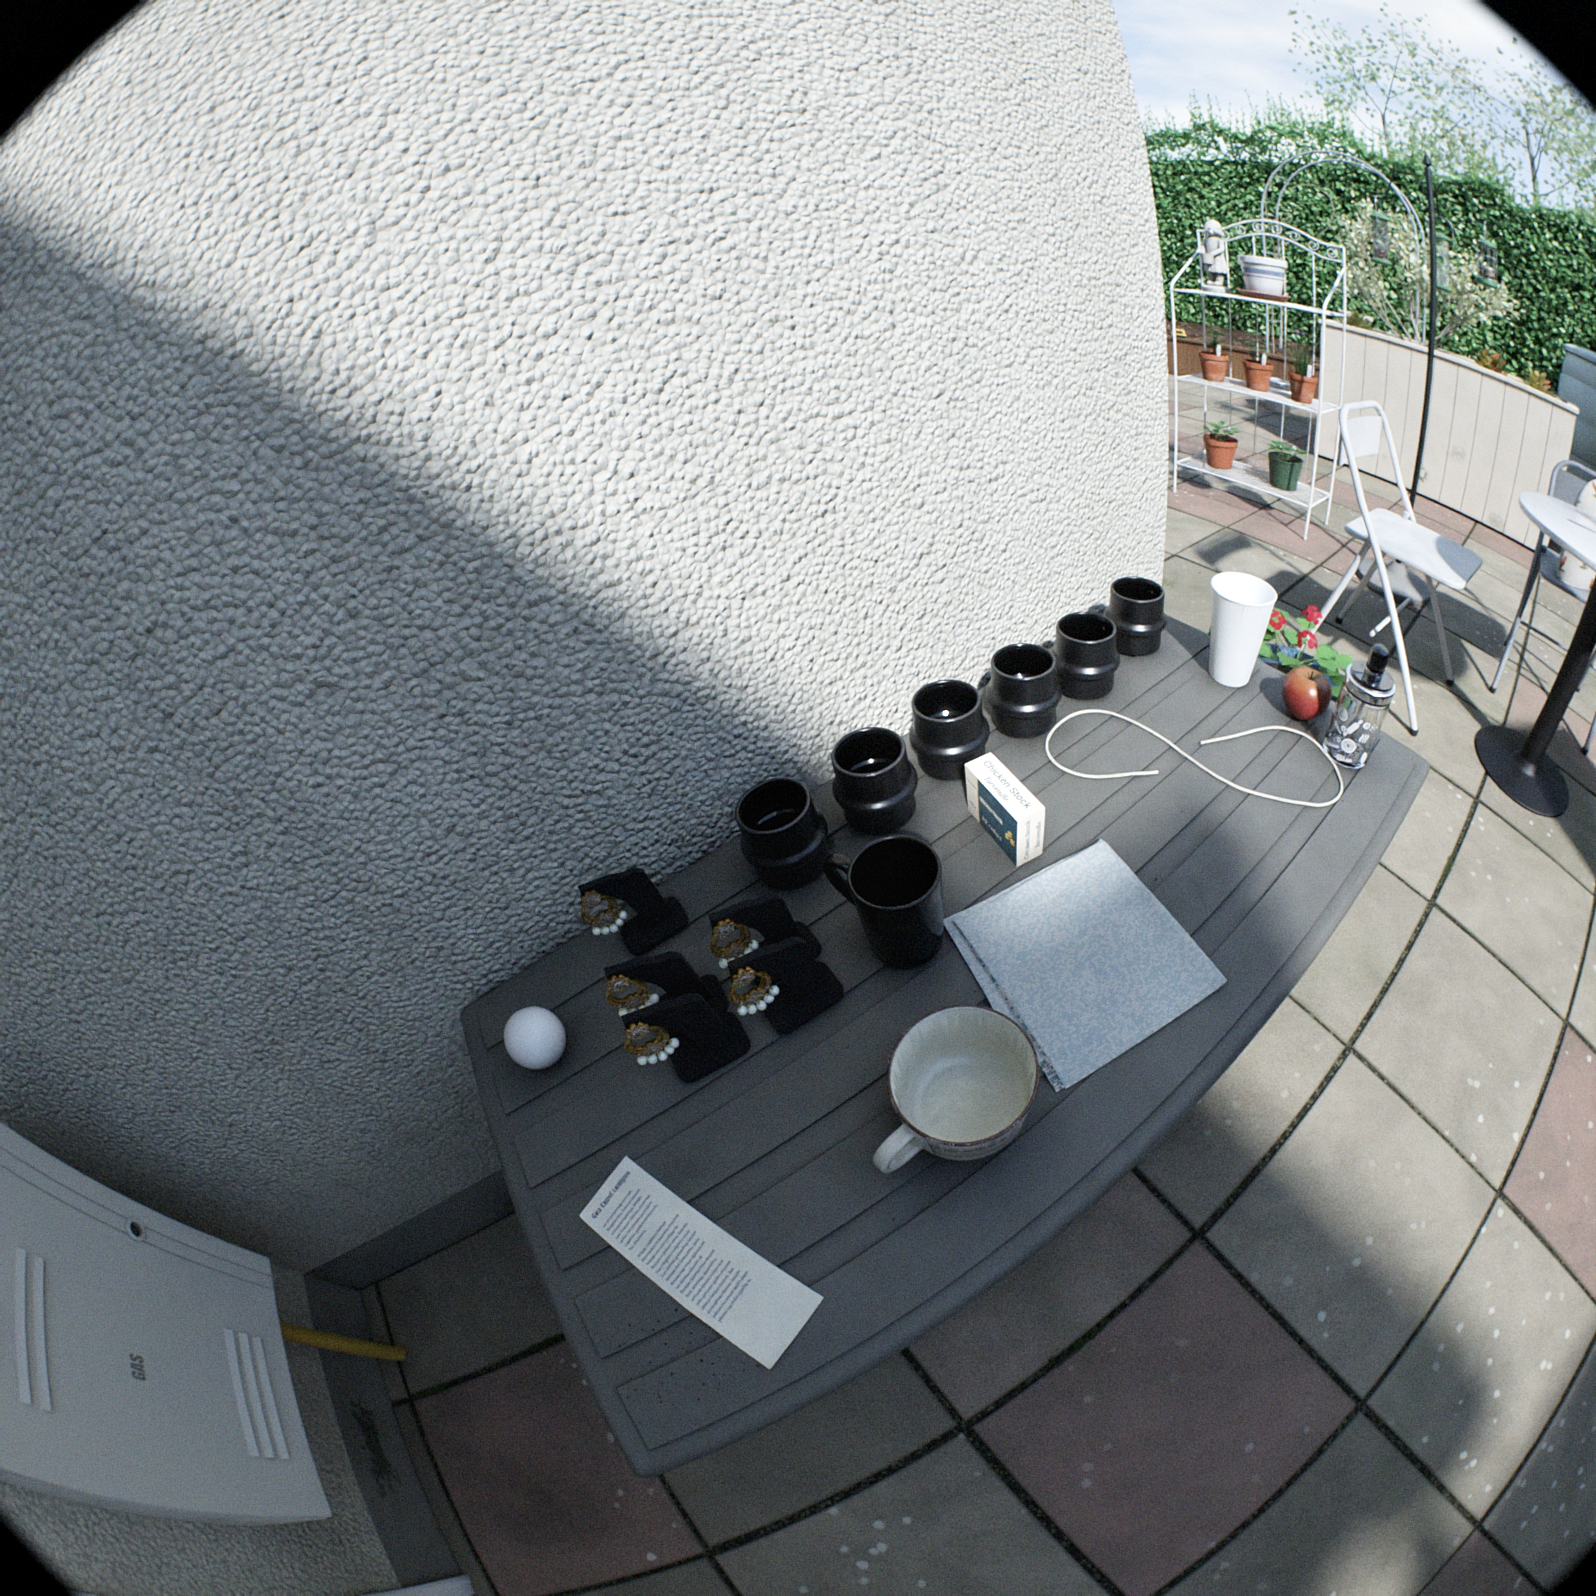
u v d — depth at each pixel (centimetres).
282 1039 57.6
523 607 51.3
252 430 29.7
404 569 43.5
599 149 29.8
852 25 27.5
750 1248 44.1
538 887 68.3
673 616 59.8
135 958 41.8
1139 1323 69.0
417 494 40.7
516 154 27.1
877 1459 63.8
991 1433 63.3
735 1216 46.2
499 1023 64.2
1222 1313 65.5
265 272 22.7
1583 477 145.6
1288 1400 51.5
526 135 26.2
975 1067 50.1
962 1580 46.3
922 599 75.0
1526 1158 55.9
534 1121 55.6
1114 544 88.2
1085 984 52.8
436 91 19.7
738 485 55.3
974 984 56.1
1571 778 97.5
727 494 55.3
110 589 27.7
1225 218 337.5
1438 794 112.0
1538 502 71.4
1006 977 55.3
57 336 13.1
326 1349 70.5
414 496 40.6
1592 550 55.9
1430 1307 50.2
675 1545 55.7
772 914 57.8
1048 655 72.0
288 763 45.3
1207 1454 50.6
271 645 39.6
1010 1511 53.4
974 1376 70.3
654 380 45.4
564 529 49.4
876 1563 50.9
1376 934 97.2
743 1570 52.0
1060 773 71.2
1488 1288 45.9
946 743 69.5
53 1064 36.9
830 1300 40.1
